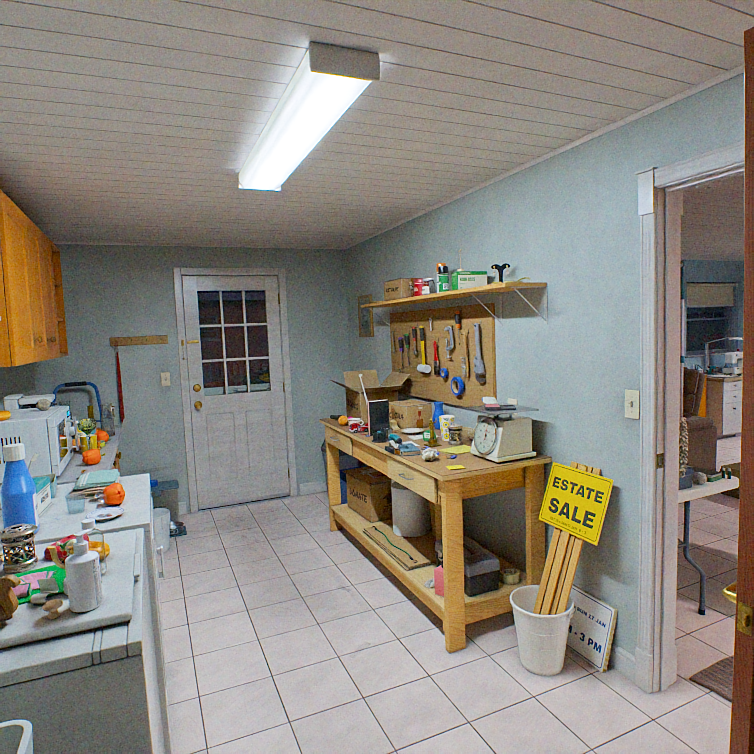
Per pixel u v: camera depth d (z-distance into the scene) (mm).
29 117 1783
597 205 2190
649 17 1341
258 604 2938
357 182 2783
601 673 2229
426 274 3562
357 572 3288
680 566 3166
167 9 1231
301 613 2827
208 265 4470
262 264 4652
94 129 1923
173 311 4382
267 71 1556
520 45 1462
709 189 3194
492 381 2920
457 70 1598
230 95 1702
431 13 1296
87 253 4101
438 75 1625
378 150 2297
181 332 4401
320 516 4321
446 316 3318
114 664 1012
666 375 1992
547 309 2508
